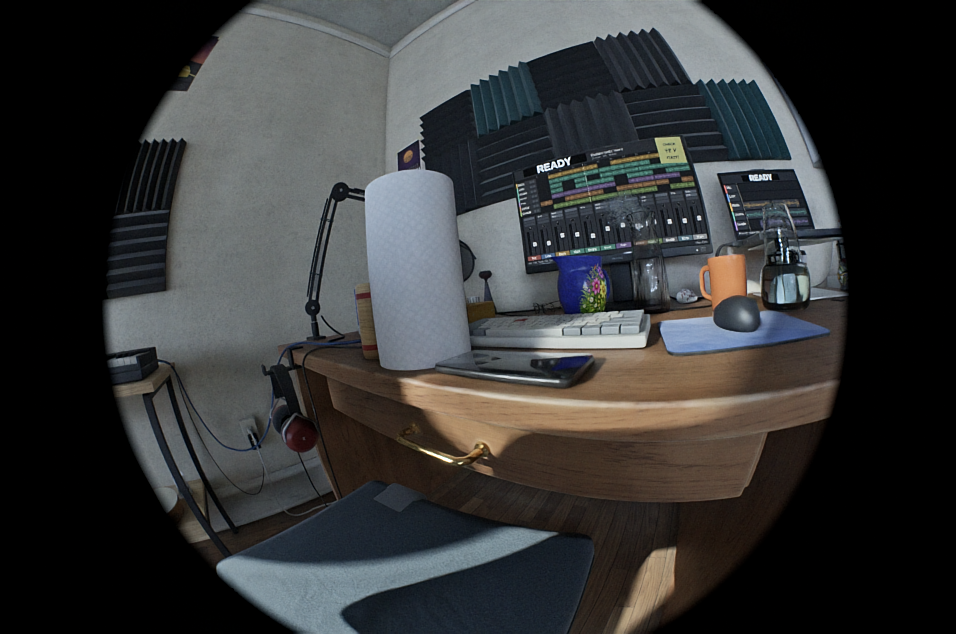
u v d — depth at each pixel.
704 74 0.426
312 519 0.302
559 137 0.784
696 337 0.229
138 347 0.350
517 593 0.182
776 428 0.075
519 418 0.191
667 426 0.127
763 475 0.140
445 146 1.062
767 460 0.145
